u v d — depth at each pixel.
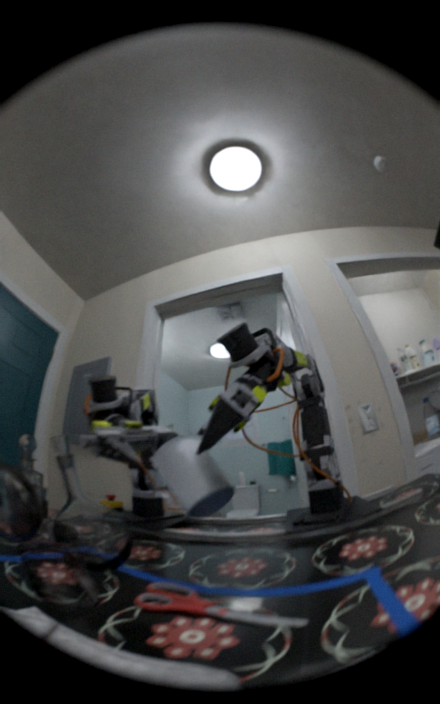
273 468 2.666
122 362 1.133
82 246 1.173
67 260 1.237
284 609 0.100
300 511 0.479
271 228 1.247
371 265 1.012
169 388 3.044
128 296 1.431
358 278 1.634
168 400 2.930
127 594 0.126
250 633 0.065
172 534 0.410
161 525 0.444
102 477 0.833
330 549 0.231
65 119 0.331
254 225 1.227
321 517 0.355
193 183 0.942
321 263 1.077
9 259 0.833
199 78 0.324
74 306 1.519
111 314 1.394
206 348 2.532
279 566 0.218
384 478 0.532
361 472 0.577
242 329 0.353
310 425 0.524
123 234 1.176
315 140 0.658
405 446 0.542
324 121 0.523
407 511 0.237
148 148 0.698
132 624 0.064
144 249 1.314
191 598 0.133
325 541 0.273
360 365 0.762
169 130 0.620
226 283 1.167
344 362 0.791
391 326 1.602
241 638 0.057
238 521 0.525
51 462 0.951
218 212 1.132
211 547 0.340
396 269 1.011
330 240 1.157
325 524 0.321
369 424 0.644
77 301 1.559
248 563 0.248
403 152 0.505
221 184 0.927
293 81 0.304
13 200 0.629
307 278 1.050
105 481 0.819
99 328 1.364
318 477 0.439
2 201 0.577
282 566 0.216
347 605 0.070
